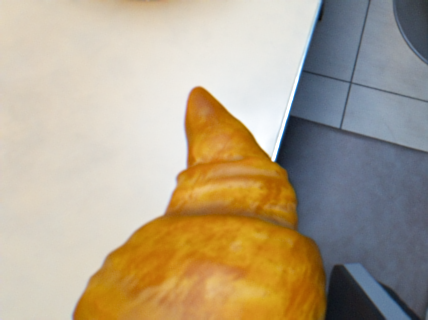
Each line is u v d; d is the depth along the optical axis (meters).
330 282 0.093
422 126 1.208
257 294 0.067
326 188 0.609
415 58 1.289
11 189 0.273
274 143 0.343
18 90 0.294
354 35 1.242
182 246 0.067
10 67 0.298
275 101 0.356
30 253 0.264
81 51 0.318
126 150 0.304
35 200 0.275
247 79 0.355
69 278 0.266
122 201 0.291
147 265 0.065
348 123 1.132
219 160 0.091
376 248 0.602
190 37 0.351
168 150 0.313
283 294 0.070
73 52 0.315
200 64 0.345
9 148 0.280
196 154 0.091
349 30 1.243
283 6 0.393
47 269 0.264
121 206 0.290
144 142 0.310
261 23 0.378
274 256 0.072
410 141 1.177
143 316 0.060
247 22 0.374
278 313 0.068
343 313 0.082
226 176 0.086
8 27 0.307
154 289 0.063
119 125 0.308
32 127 0.289
